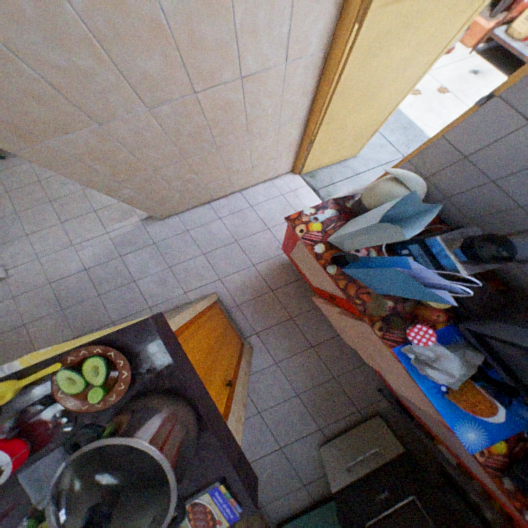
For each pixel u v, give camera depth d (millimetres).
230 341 1026
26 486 420
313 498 1090
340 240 512
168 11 435
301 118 970
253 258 1394
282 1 497
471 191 480
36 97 489
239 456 471
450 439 617
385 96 952
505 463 444
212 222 1457
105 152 719
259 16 508
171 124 715
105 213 1483
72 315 1322
